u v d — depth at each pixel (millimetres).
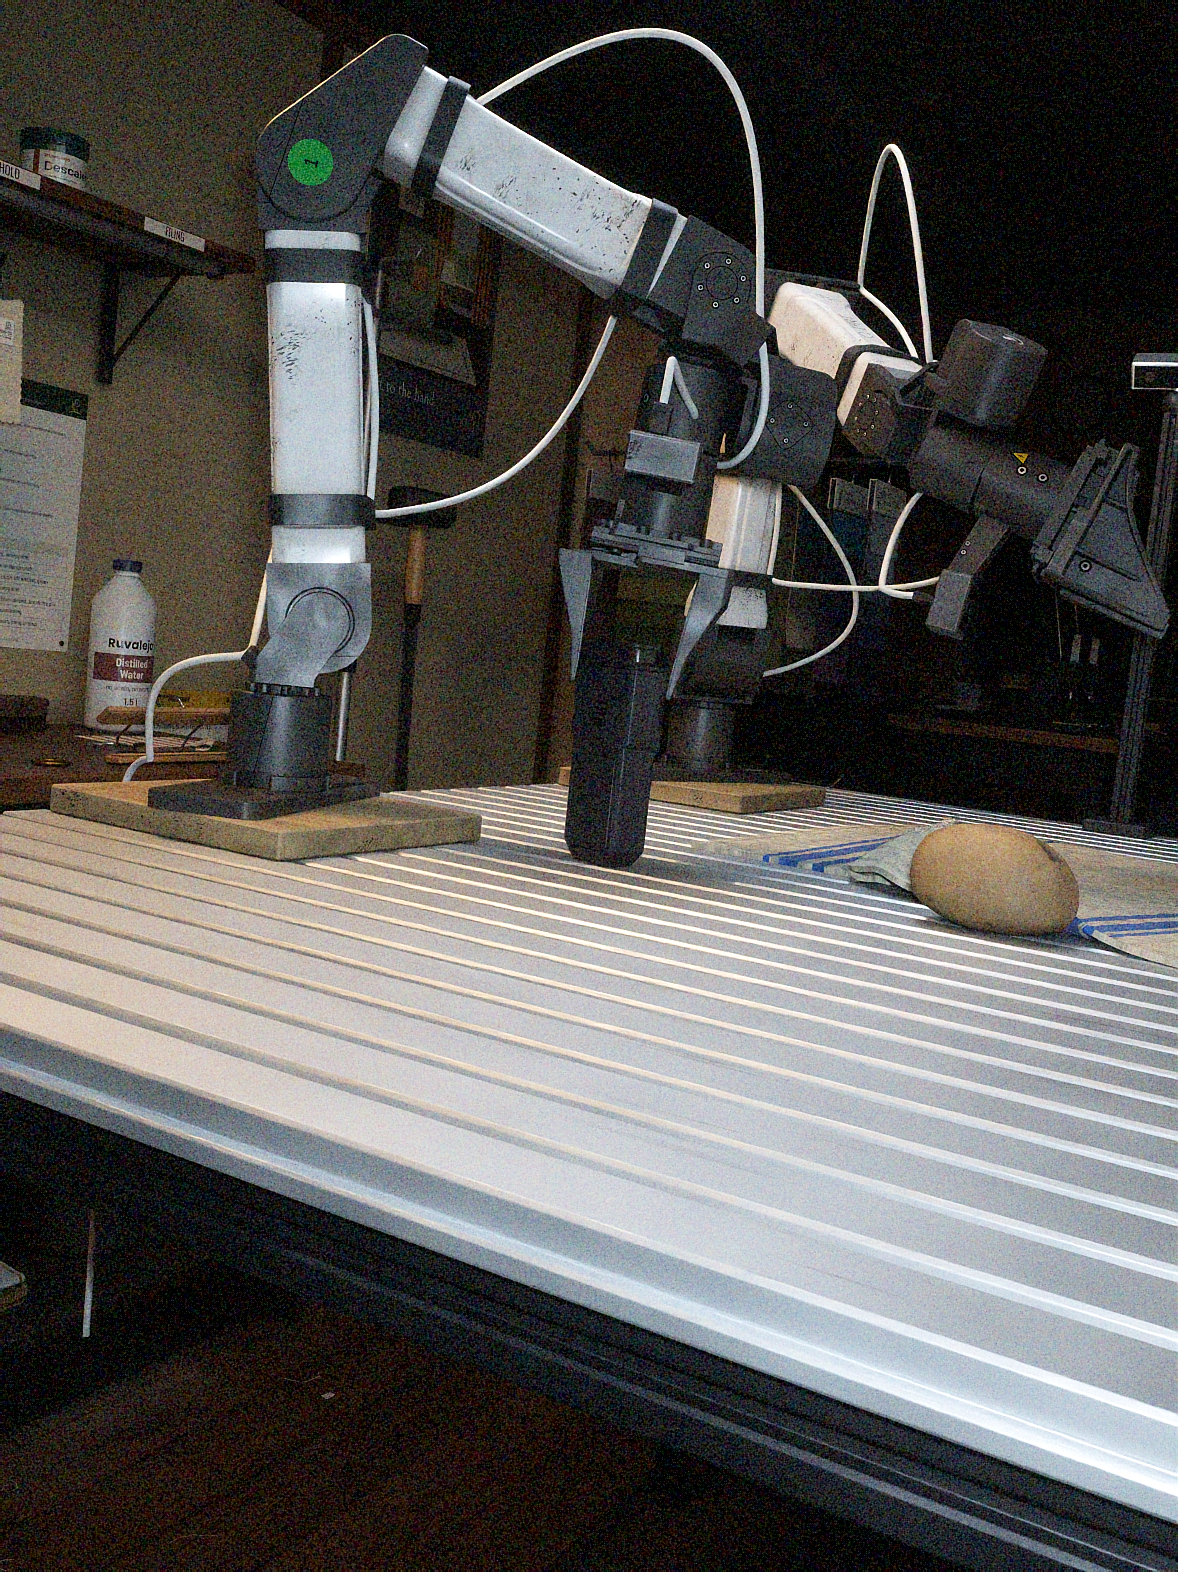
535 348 3227
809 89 5036
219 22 2349
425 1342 394
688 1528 1765
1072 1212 399
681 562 919
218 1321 2131
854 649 2717
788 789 1415
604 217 918
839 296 1286
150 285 2303
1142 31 4507
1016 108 5219
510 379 3162
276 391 904
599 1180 388
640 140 5954
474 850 943
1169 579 7497
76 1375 1908
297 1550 1657
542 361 3257
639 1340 360
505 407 3161
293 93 2507
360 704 2880
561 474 3384
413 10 4906
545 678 3433
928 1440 323
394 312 2807
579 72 5302
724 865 989
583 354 3384
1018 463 1046
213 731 2548
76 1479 1746
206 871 774
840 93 5203
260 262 2496
